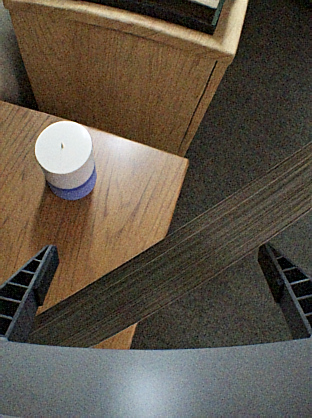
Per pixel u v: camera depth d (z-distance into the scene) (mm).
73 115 832
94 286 134
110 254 514
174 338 1021
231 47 471
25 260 497
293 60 1370
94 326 131
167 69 567
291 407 55
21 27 546
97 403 59
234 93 1276
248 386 62
